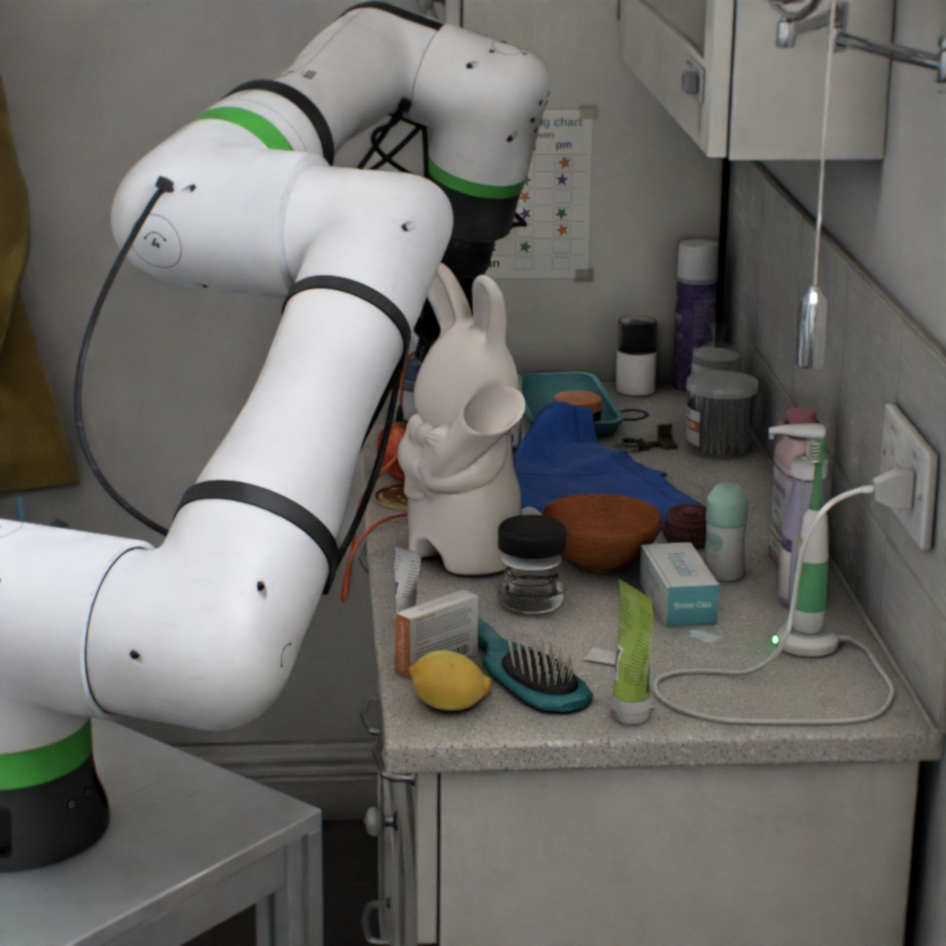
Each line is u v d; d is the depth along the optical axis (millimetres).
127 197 1859
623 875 1893
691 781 1868
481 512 2148
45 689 1614
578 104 2679
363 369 1727
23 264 3031
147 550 1642
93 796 1724
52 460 3173
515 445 2530
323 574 1651
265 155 1844
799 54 1992
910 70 1940
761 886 1908
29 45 3043
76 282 3160
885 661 1993
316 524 1638
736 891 1907
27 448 3158
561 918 1903
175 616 1573
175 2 3039
